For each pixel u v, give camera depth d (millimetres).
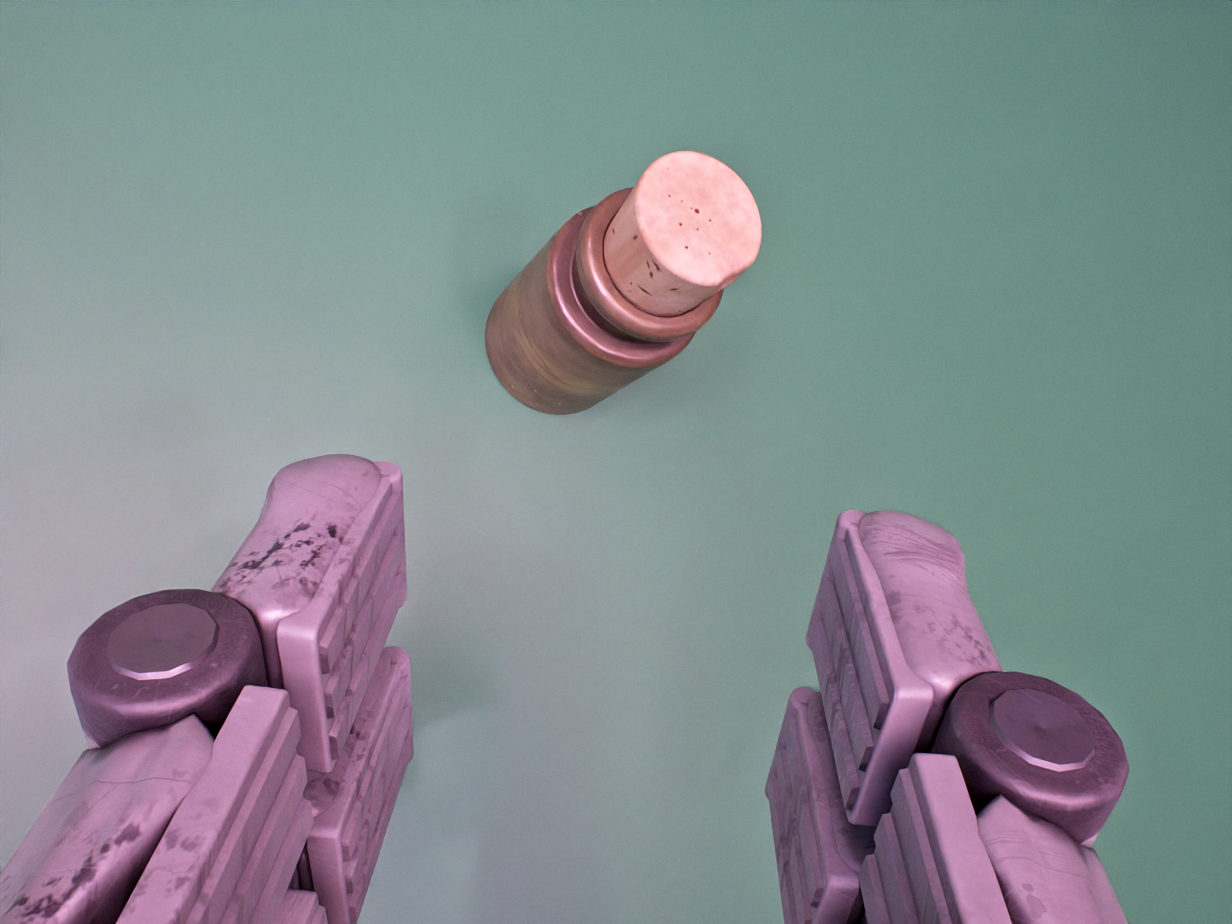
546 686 208
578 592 215
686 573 227
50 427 177
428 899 189
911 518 104
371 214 211
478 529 208
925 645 87
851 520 104
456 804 195
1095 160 323
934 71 297
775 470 243
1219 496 317
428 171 219
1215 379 328
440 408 209
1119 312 313
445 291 215
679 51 256
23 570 170
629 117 245
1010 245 296
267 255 200
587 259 169
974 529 268
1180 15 363
